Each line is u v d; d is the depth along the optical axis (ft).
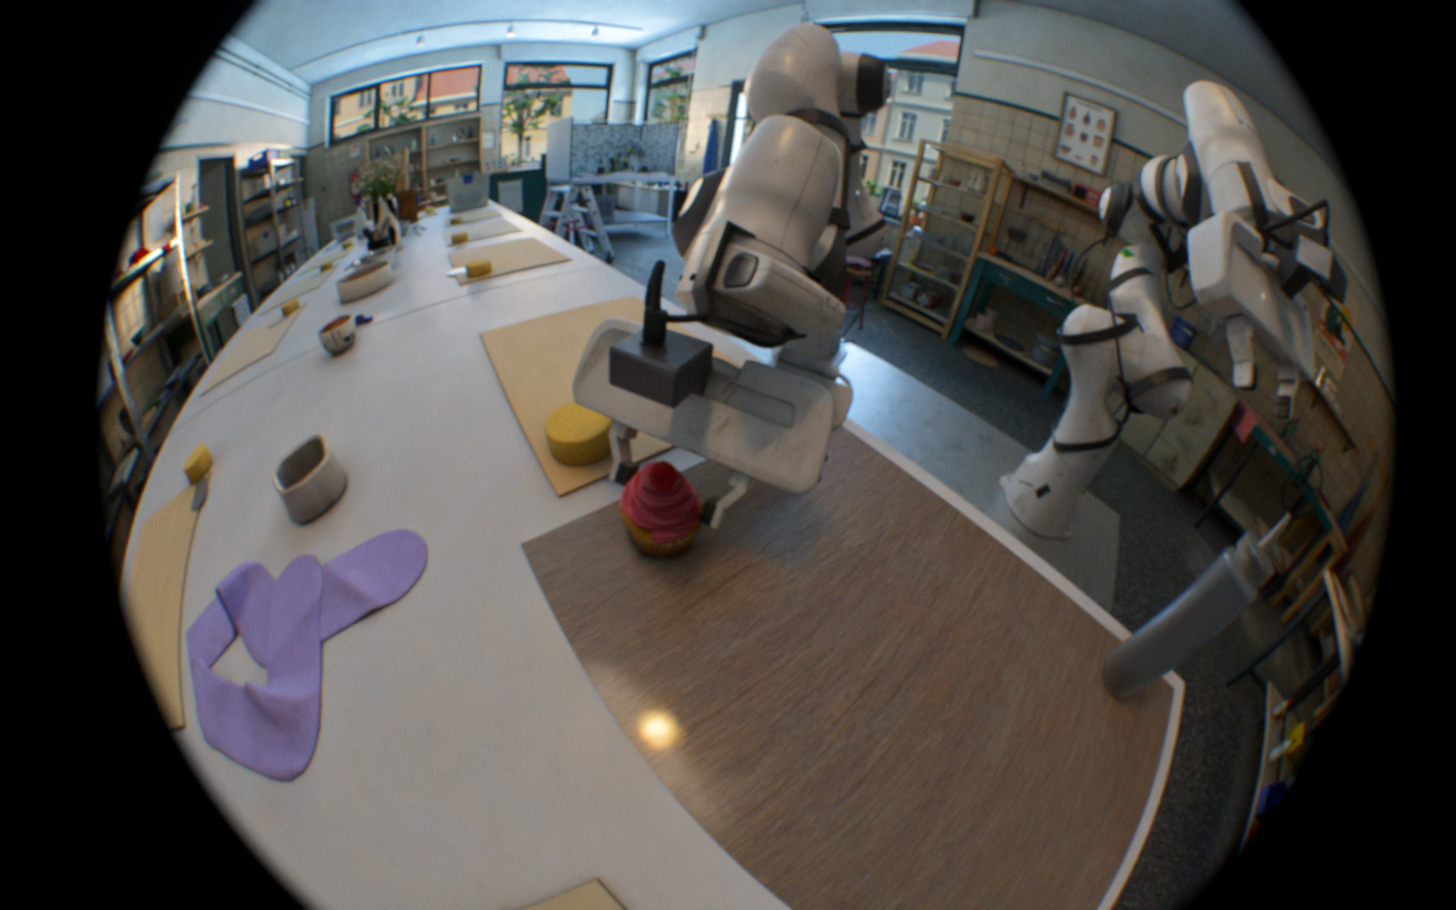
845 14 8.230
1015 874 0.311
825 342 2.861
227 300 2.935
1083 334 1.414
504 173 11.718
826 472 1.275
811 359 0.876
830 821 0.489
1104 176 5.723
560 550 0.907
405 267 2.734
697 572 0.927
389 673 0.528
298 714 0.302
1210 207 0.497
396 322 1.799
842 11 8.130
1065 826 0.370
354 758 0.329
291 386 1.173
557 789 0.474
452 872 0.242
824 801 0.524
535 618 0.753
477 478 1.035
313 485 0.712
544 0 7.767
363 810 0.244
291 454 0.738
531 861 0.334
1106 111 4.741
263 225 5.040
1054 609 0.892
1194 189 0.515
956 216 9.441
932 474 2.210
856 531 1.091
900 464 1.359
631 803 0.487
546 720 0.581
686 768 0.561
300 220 6.760
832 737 0.636
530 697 0.609
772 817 0.495
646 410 0.903
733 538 1.024
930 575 0.986
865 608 0.894
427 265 2.754
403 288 2.271
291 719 0.277
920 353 8.750
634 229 16.041
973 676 0.744
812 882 0.382
